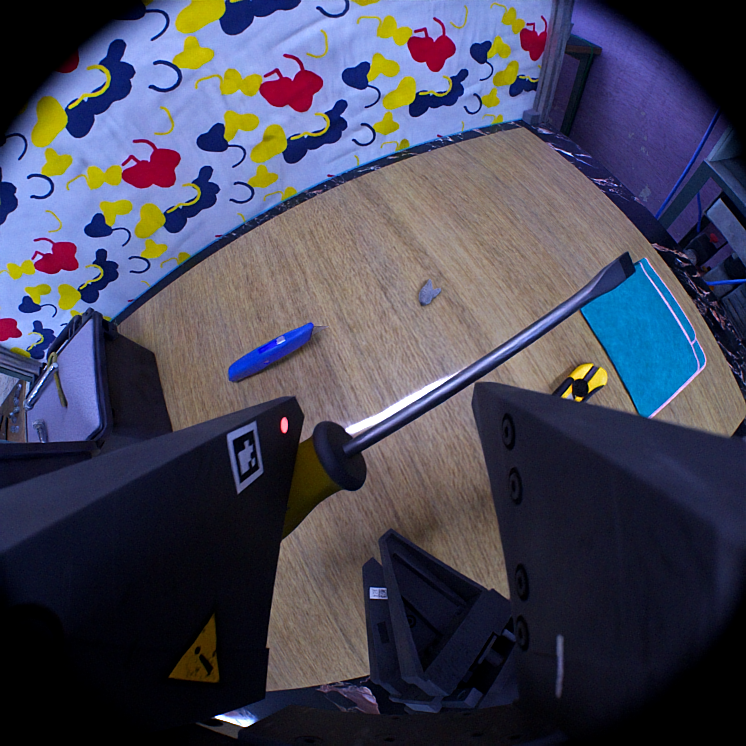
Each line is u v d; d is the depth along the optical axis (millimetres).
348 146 444
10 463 134
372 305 405
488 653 109
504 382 350
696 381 295
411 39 283
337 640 292
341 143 433
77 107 170
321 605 309
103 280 419
